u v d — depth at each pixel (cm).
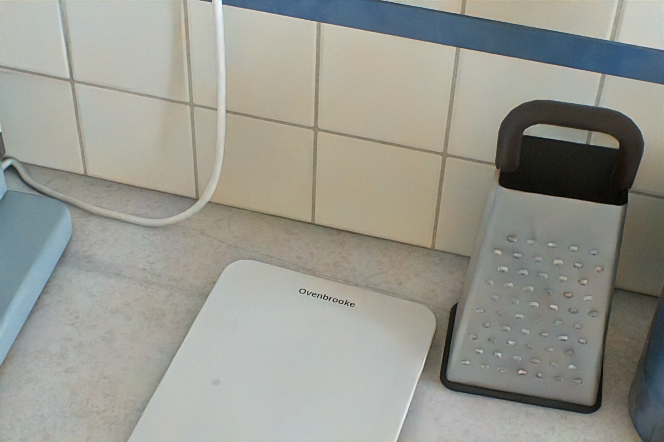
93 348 86.9
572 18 77.9
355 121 88.6
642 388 80.8
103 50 90.6
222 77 86.0
